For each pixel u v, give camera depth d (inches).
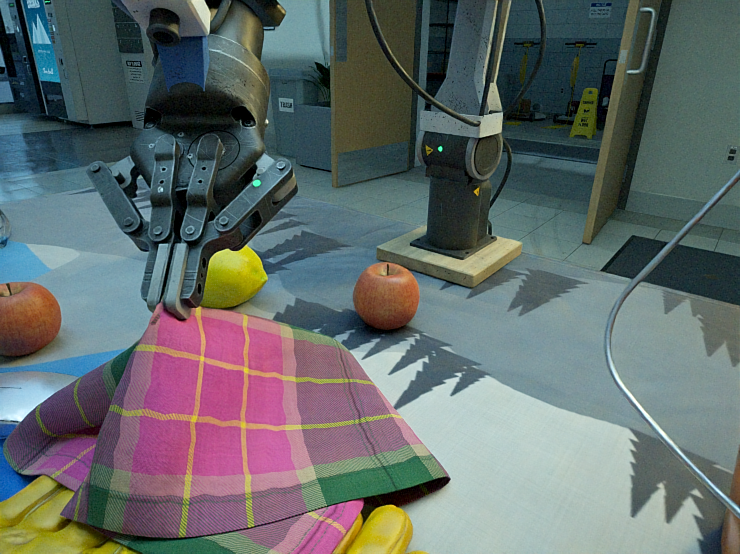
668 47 122.04
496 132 22.39
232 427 11.18
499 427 14.16
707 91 119.98
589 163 197.11
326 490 10.82
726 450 13.47
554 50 315.68
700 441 13.77
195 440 10.46
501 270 24.36
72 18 238.21
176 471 10.05
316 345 13.81
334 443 12.16
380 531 10.28
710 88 119.46
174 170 11.57
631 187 136.48
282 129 196.81
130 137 236.00
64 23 236.16
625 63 97.57
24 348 16.54
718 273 98.45
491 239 25.83
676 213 131.47
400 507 11.62
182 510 9.88
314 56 189.66
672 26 120.31
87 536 10.01
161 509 9.76
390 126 164.79
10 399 13.49
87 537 10.00
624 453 13.31
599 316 20.25
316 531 9.85
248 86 12.43
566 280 23.41
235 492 10.45
